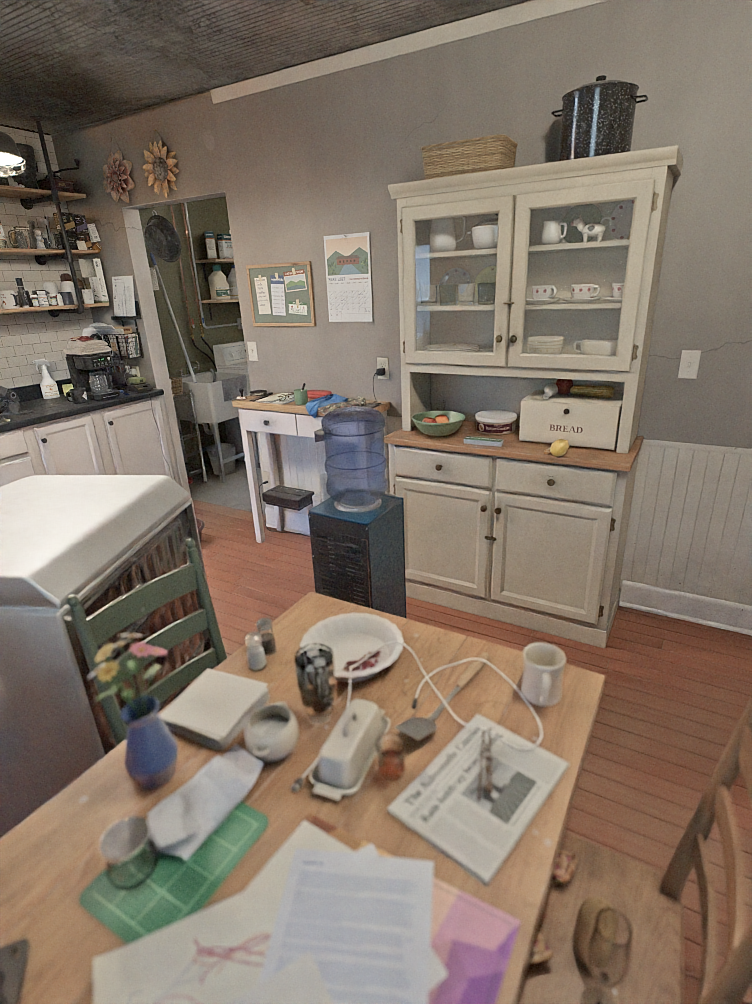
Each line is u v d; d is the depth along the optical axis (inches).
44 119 131.22
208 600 60.09
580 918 39.31
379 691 46.73
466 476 98.61
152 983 27.69
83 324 158.52
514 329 89.93
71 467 136.95
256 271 125.92
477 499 99.12
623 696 86.62
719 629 101.48
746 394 87.98
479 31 88.42
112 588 60.35
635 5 78.40
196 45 94.47
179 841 34.26
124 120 130.10
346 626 54.12
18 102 118.44
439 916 30.08
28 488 73.86
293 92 107.50
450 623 106.74
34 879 32.94
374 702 45.54
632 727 80.70
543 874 31.97
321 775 38.09
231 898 31.38
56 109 123.91
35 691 55.52
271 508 151.11
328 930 29.57
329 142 107.41
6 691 56.02
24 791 61.76
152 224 138.51
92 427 139.74
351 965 28.02
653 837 65.00
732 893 31.98
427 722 42.91
